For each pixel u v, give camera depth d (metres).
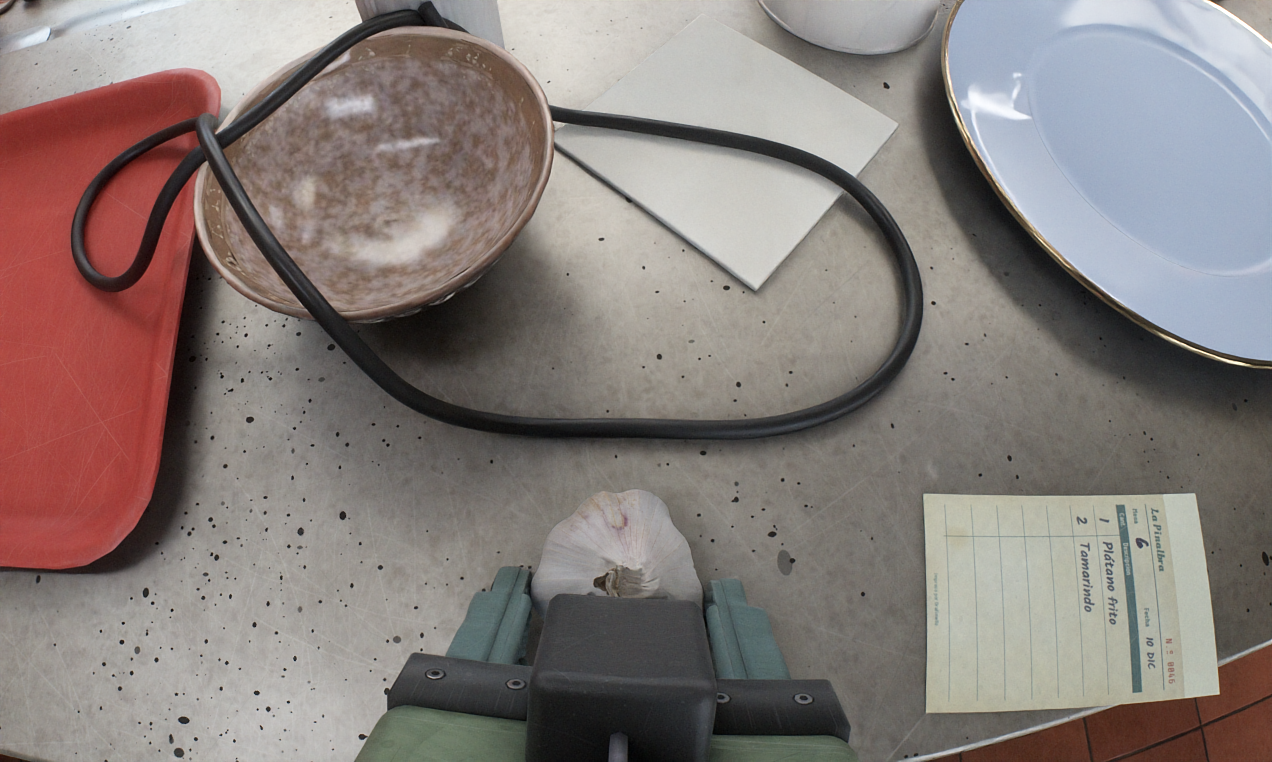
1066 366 0.241
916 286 0.269
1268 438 0.197
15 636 0.263
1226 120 0.273
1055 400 0.235
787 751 0.109
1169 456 0.209
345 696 0.233
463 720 0.126
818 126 0.329
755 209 0.310
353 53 0.335
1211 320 0.216
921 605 0.210
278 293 0.279
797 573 0.228
